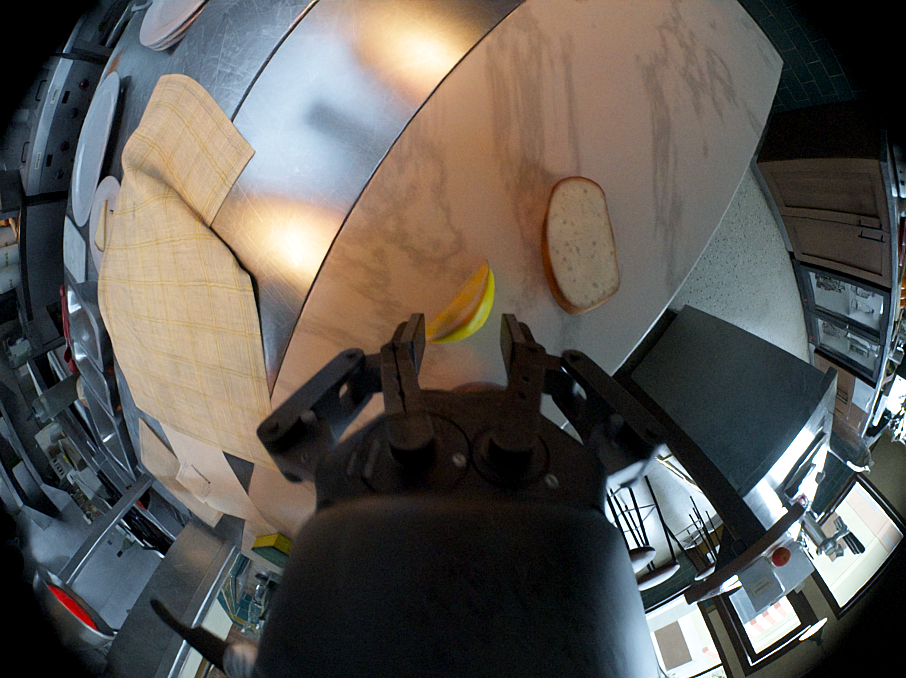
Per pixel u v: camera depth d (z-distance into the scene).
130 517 0.549
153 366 0.216
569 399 0.114
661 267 0.167
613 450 0.074
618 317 0.183
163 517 0.595
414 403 0.079
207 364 0.208
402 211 0.162
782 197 0.657
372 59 0.118
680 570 2.206
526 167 0.148
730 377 0.660
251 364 0.206
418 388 0.086
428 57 0.119
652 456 0.066
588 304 0.164
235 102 0.121
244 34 0.092
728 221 0.917
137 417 0.262
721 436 0.599
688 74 0.099
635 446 0.070
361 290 0.182
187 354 0.206
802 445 0.365
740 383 0.611
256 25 0.090
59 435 0.529
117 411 0.272
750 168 0.766
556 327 0.188
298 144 0.142
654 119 0.123
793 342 1.145
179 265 0.164
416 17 0.103
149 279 0.175
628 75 0.112
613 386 0.090
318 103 0.130
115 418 0.263
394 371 0.094
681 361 0.911
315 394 0.090
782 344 1.159
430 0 0.096
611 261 0.153
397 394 0.083
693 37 0.078
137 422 0.267
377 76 0.124
